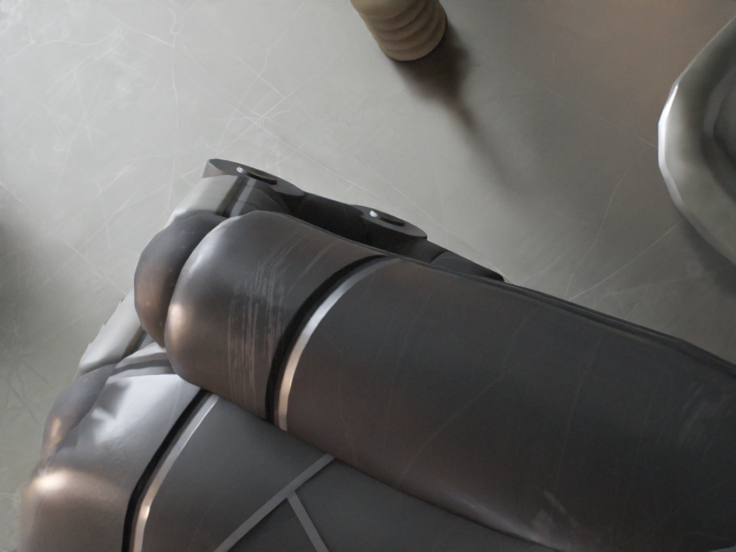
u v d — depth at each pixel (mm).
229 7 320
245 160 302
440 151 282
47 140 328
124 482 99
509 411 86
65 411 110
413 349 90
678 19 271
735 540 78
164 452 98
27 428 298
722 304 246
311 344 93
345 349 92
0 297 315
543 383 86
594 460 82
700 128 240
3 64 343
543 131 274
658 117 265
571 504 83
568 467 83
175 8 327
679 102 243
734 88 243
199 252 100
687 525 79
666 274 252
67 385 298
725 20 267
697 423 83
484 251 269
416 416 88
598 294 256
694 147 239
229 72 313
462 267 143
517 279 264
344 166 290
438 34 290
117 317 133
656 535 80
